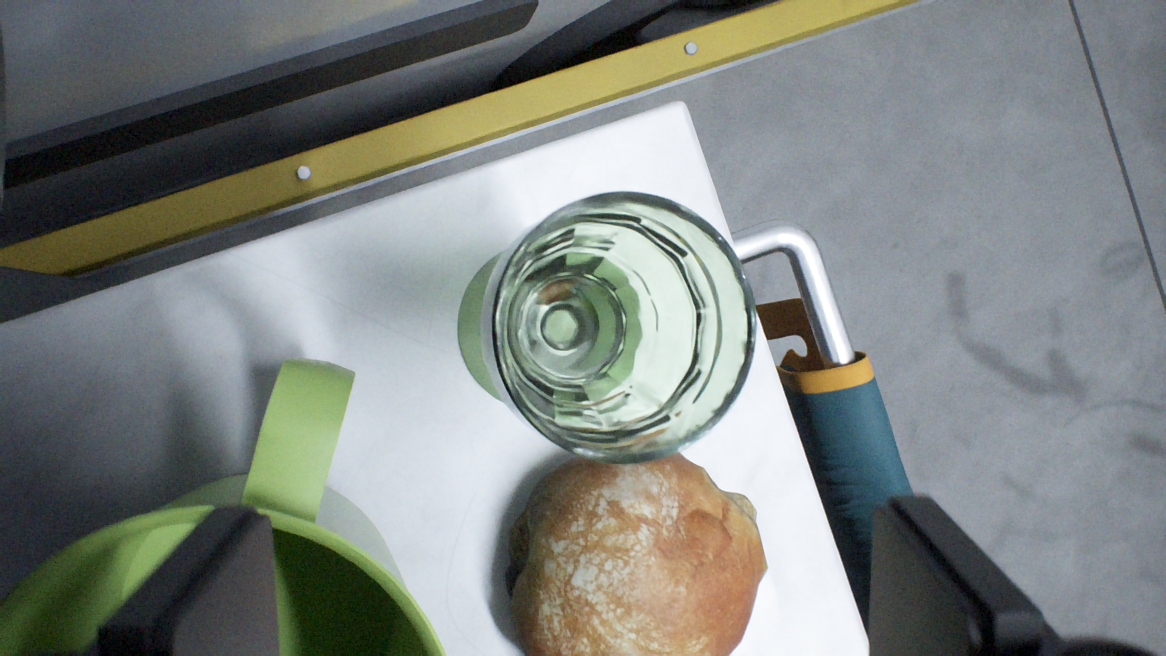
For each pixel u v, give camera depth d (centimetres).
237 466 41.7
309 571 41.9
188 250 117.4
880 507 14.6
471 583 43.5
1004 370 136.8
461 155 123.2
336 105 123.0
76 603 34.2
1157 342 141.2
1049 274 138.1
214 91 95.0
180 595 12.1
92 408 40.7
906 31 134.1
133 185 127.8
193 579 12.5
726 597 39.8
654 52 121.5
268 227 119.0
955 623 11.7
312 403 29.3
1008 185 136.9
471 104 117.4
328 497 38.1
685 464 41.7
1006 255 136.9
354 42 97.4
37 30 68.9
